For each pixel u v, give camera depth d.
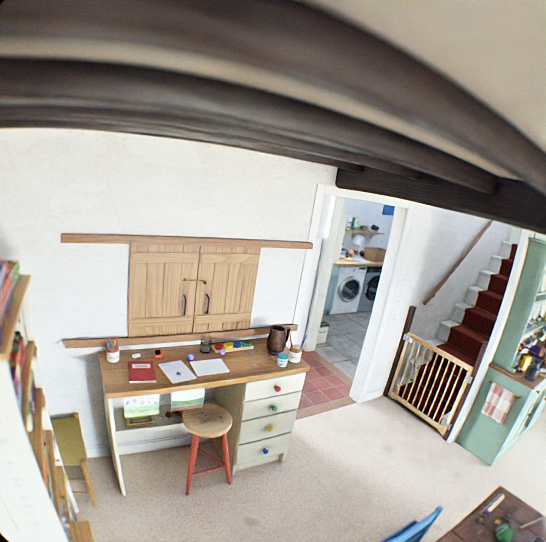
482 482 2.319
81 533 1.311
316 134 0.916
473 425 2.730
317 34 0.345
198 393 1.964
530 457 2.582
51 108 0.917
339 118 0.933
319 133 0.920
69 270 1.754
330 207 3.970
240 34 0.306
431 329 3.716
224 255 2.167
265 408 2.182
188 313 2.172
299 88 0.747
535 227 1.301
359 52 0.379
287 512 2.014
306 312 4.281
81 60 0.576
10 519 0.784
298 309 2.628
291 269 2.502
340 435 2.897
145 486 2.003
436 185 1.755
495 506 1.290
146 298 2.005
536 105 0.449
